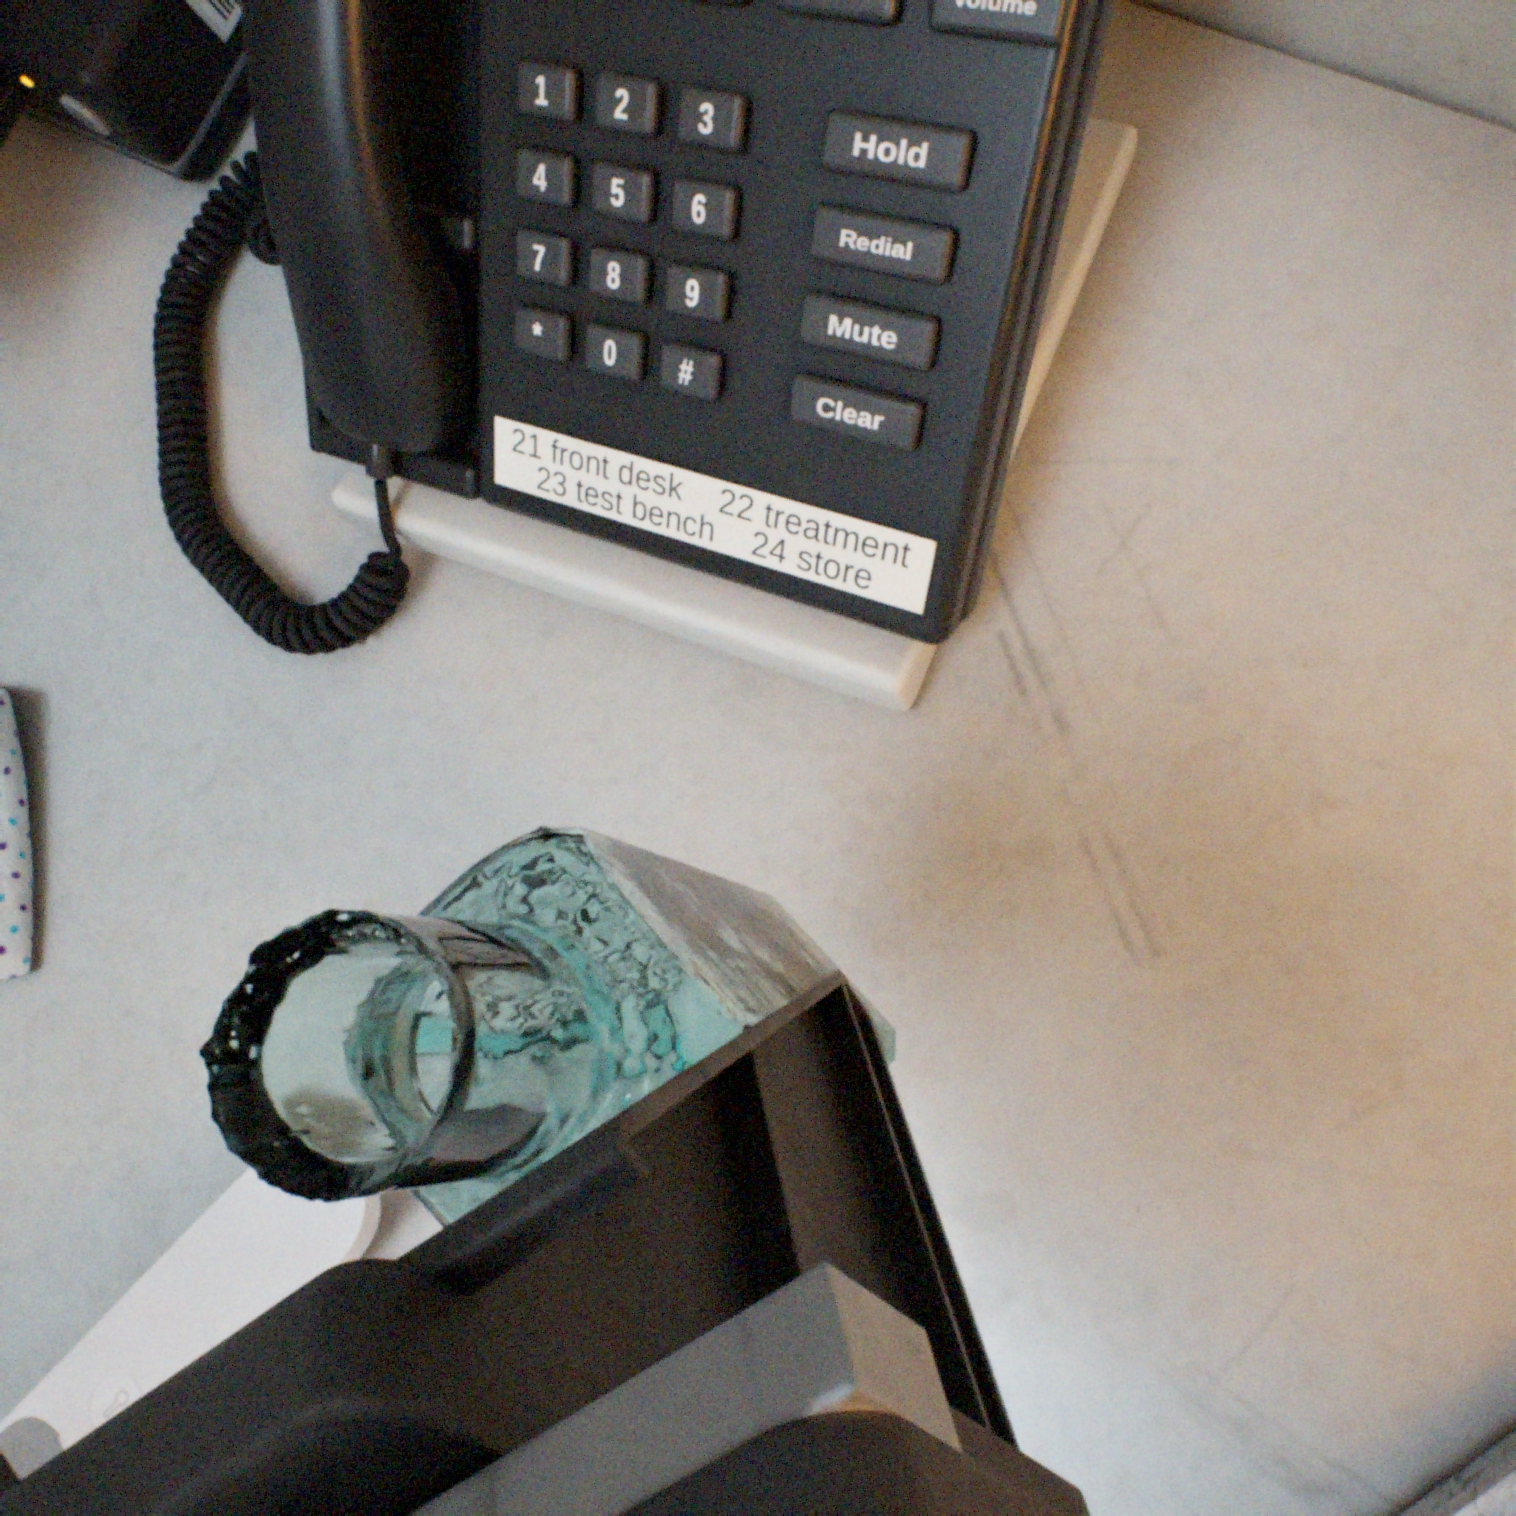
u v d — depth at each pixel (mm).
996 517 278
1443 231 285
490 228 283
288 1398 52
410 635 352
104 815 374
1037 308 249
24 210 432
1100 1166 272
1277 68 303
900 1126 141
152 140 382
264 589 356
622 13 247
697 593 304
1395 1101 257
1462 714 266
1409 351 282
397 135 294
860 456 265
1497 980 255
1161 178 308
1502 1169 249
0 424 417
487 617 345
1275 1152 262
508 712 338
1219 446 292
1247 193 300
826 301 249
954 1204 280
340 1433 52
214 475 384
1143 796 283
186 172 396
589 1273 77
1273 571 283
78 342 413
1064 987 281
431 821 339
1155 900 278
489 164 276
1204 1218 264
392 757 347
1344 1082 260
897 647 287
